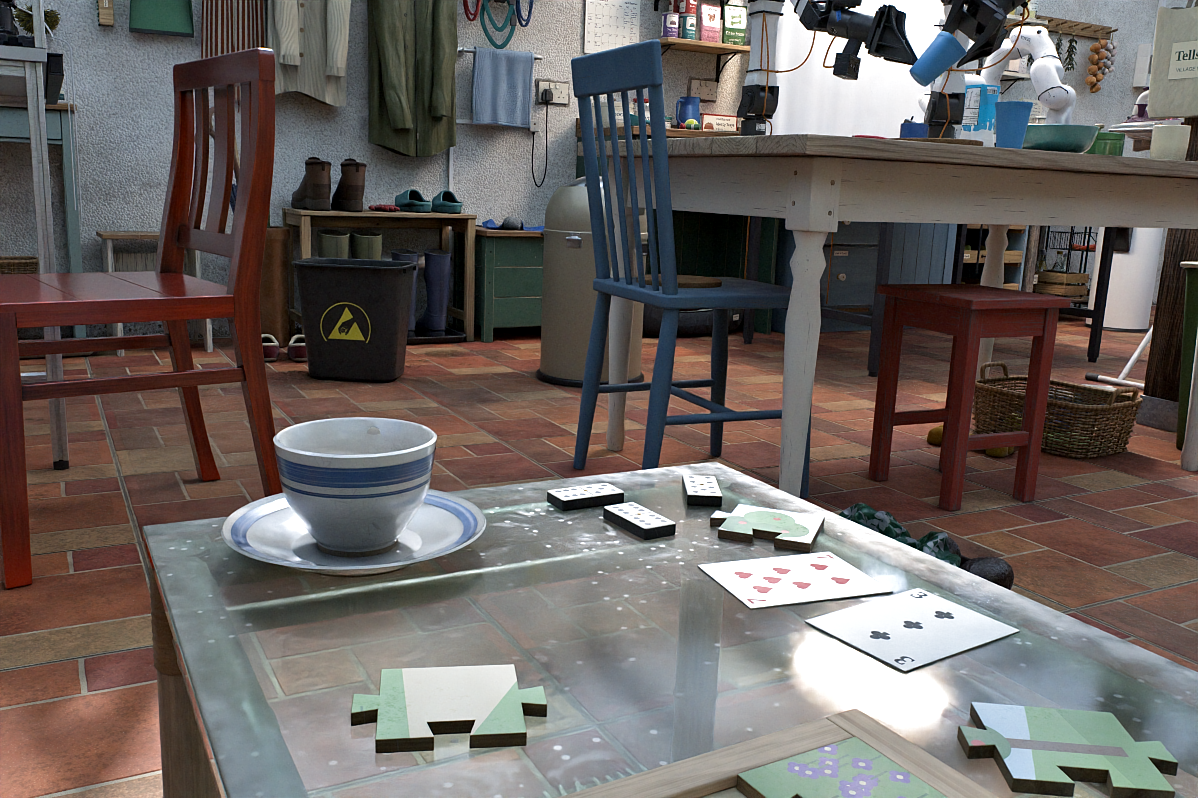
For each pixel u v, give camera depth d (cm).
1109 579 184.8
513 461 247.3
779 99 436.9
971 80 378.2
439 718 40.0
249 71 174.5
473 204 451.4
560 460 249.8
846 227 482.1
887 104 463.6
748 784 35.8
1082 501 232.3
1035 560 193.1
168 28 378.0
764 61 247.1
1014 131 212.7
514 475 235.6
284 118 407.2
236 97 392.8
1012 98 592.1
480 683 42.9
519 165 457.9
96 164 379.5
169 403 294.1
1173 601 175.7
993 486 241.7
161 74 383.7
